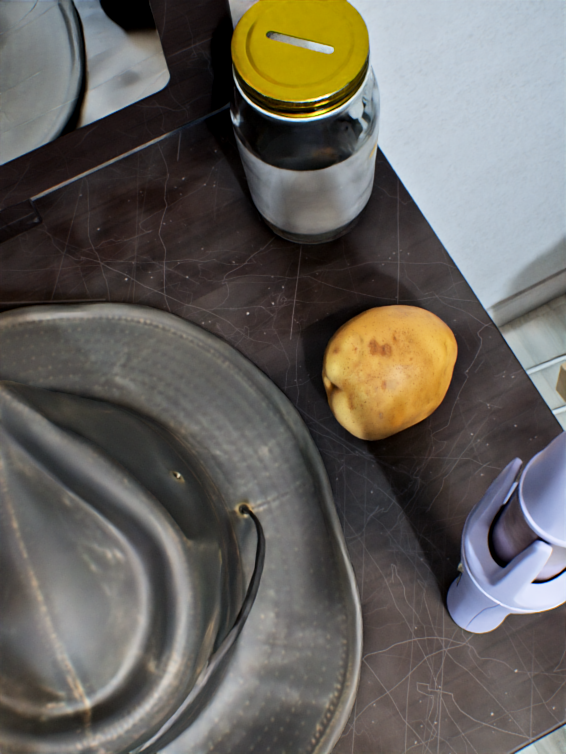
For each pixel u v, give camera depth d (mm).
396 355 543
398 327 550
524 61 864
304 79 498
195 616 458
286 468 592
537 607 381
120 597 462
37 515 461
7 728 444
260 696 548
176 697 457
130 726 448
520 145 1005
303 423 596
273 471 592
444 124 892
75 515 470
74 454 464
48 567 451
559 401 1432
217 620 499
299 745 530
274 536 579
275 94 497
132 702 450
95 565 460
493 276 1307
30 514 460
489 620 505
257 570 516
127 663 464
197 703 517
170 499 506
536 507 300
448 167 970
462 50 802
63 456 465
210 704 546
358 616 546
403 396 544
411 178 952
